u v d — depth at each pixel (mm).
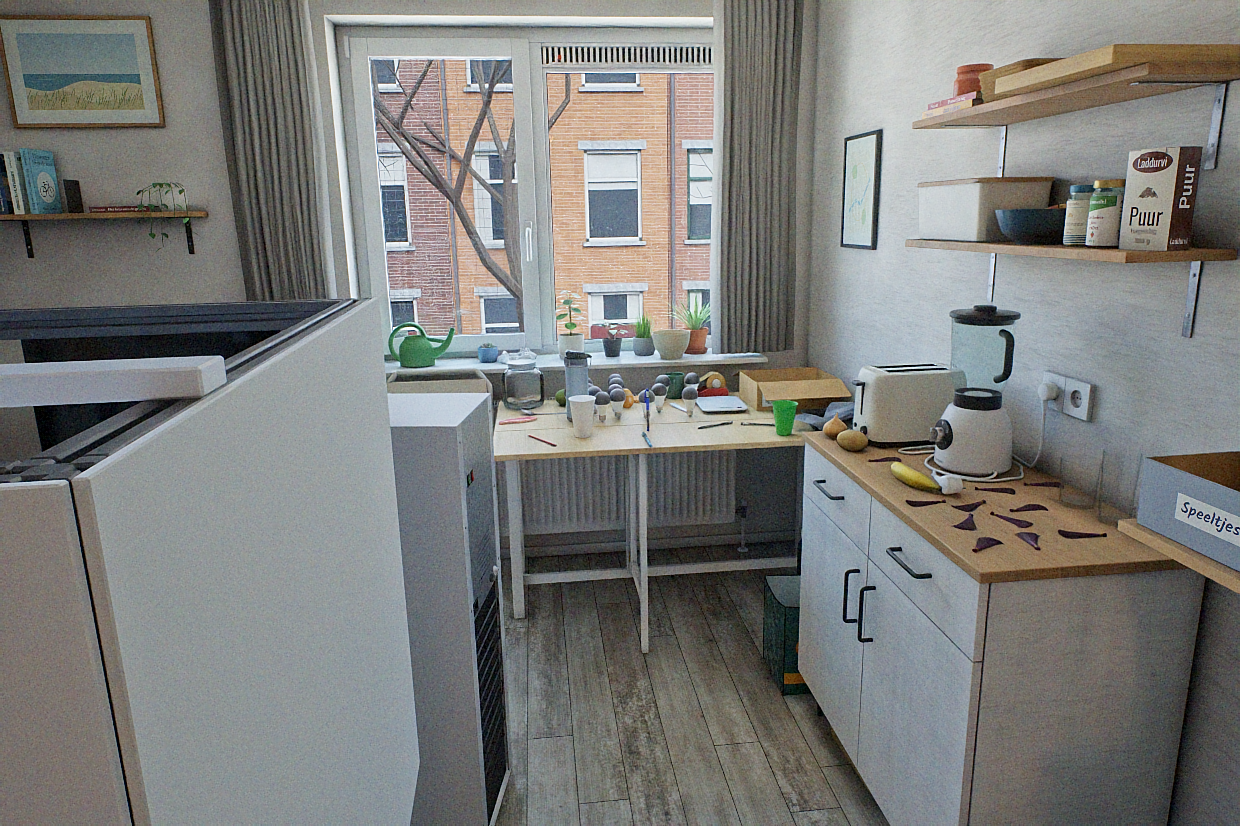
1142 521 1271
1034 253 1553
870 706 1856
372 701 760
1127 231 1388
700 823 1972
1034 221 1603
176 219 3080
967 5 2111
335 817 597
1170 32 1454
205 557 378
